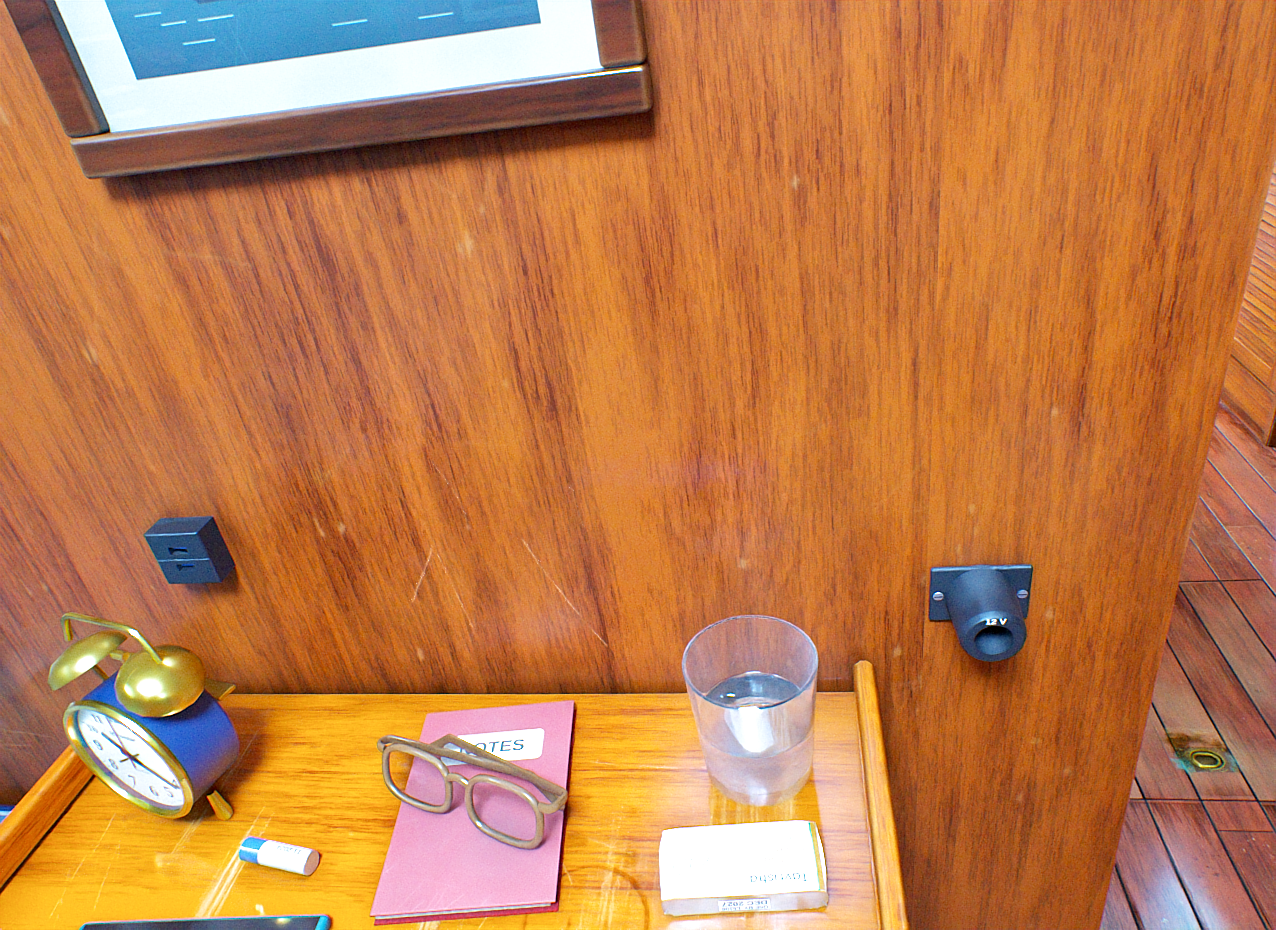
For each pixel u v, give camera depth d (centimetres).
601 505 54.2
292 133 42.7
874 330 46.2
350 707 63.9
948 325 45.6
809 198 43.1
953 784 63.5
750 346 47.5
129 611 64.3
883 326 46.0
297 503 57.0
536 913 48.0
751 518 53.4
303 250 47.7
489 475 54.0
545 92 40.3
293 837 54.5
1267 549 170.9
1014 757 61.3
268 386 52.6
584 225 45.1
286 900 50.7
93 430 55.9
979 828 65.6
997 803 64.0
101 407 54.9
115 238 48.7
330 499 56.5
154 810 55.3
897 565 53.9
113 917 51.2
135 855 54.8
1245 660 147.8
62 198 47.8
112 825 57.2
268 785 58.4
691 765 55.4
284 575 60.5
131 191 47.1
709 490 52.7
